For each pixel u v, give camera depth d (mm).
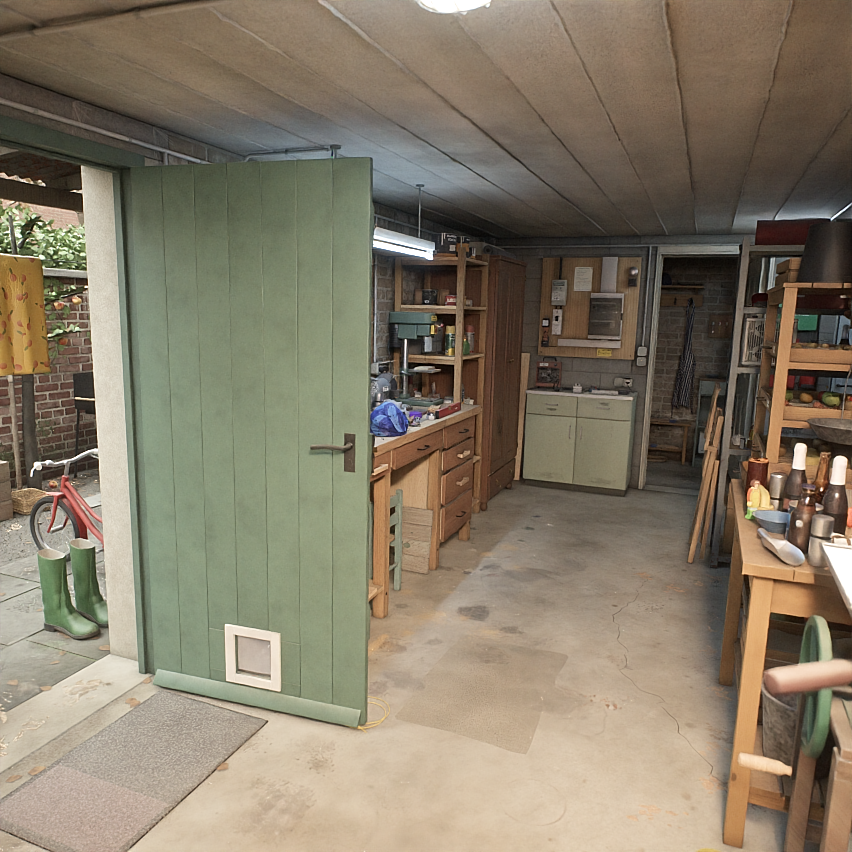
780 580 1830
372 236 2219
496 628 3293
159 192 2379
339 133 2603
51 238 6693
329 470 2358
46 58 1870
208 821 2018
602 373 5966
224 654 2615
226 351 2402
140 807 2059
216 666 2635
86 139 2263
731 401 3975
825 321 5278
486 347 5005
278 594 2500
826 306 3832
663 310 7062
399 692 2723
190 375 2461
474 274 4956
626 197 3847
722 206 4079
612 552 4385
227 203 2314
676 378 7062
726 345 6887
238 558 2526
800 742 1533
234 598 2560
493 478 5259
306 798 2123
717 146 2650
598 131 2467
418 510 3964
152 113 2386
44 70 1966
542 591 3744
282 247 2277
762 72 1838
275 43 1719
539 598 3651
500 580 3883
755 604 1848
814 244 2693
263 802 2100
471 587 3774
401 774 2243
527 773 2263
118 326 2666
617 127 2408
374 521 3299
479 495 5141
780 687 834
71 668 2842
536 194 3833
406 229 4709
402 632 3229
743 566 1821
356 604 2411
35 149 2158
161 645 2698
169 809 2054
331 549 2406
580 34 1614
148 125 2521
